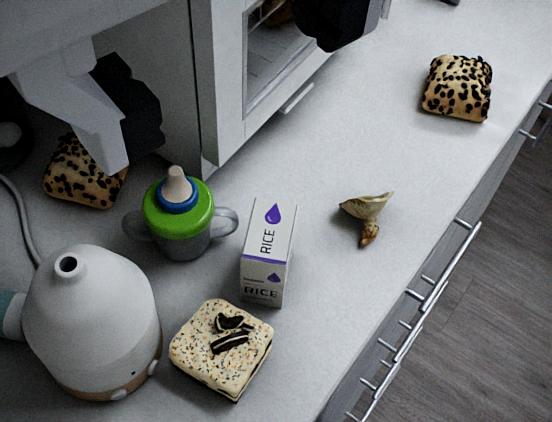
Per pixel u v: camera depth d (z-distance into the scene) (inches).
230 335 24.04
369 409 49.16
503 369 62.96
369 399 60.90
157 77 25.68
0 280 27.26
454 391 61.61
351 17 6.29
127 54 25.88
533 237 71.20
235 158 31.16
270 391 25.15
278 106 29.54
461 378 62.32
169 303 26.98
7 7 3.45
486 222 72.03
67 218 29.01
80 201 29.07
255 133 32.03
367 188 30.49
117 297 21.00
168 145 29.18
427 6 37.59
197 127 26.46
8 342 25.82
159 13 22.62
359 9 6.28
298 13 6.71
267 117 29.15
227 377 23.76
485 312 66.14
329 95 33.57
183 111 26.27
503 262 69.37
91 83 5.17
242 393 25.07
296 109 32.97
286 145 31.70
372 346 36.58
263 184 30.40
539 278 68.48
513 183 75.06
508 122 33.02
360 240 28.95
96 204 28.85
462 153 31.83
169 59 24.25
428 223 29.57
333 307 27.15
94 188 28.29
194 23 21.78
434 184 30.76
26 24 3.59
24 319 21.96
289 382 25.37
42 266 21.15
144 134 5.52
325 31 6.49
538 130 79.54
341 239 28.94
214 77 23.25
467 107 32.17
